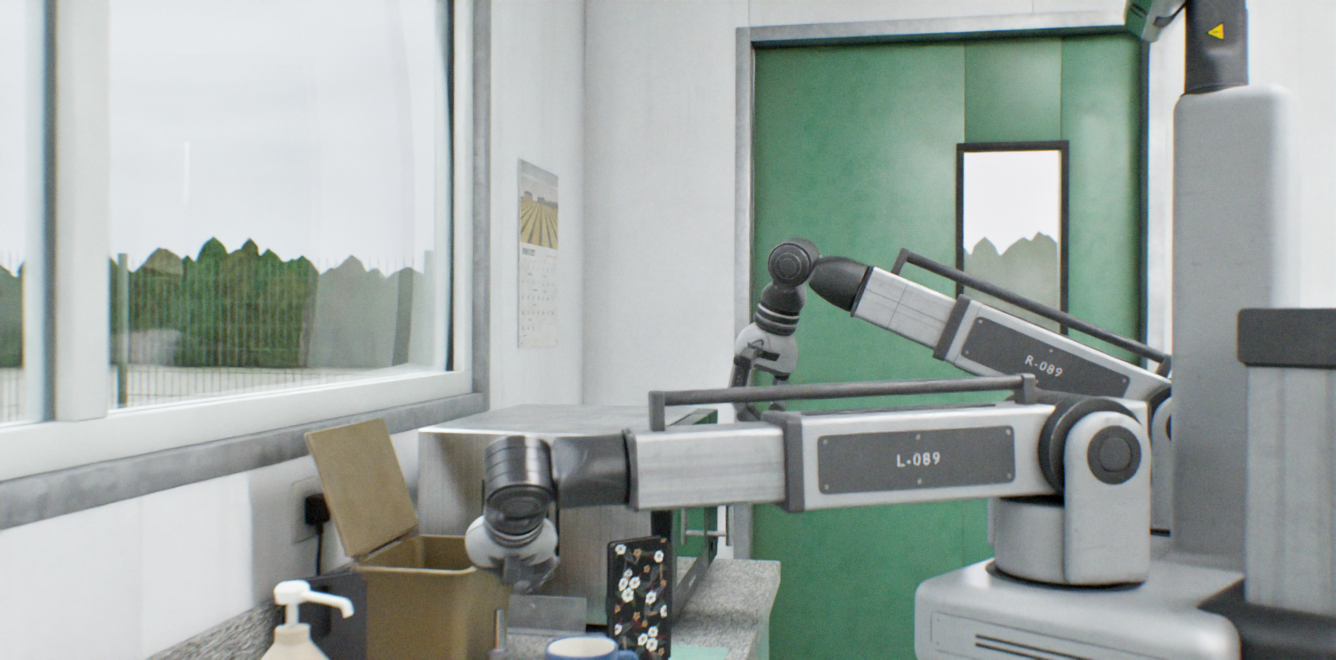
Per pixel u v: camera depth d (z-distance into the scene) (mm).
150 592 1172
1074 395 1058
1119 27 2732
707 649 1487
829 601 2912
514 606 1584
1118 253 2772
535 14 2527
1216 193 1110
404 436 1818
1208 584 1044
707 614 1666
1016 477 1034
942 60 2852
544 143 2602
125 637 1133
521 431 1587
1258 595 935
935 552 2860
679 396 1014
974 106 2837
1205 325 1117
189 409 1271
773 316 1462
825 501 1001
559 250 2734
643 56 2940
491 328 2239
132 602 1144
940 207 2854
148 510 1168
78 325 1091
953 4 2787
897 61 2874
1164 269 2693
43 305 1095
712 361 2907
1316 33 2627
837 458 1002
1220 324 1108
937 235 2856
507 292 2338
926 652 1048
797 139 2924
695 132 2914
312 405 1554
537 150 2547
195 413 1283
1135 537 1007
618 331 2956
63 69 1089
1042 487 1038
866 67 2889
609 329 2960
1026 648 977
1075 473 998
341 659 1199
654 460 981
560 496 974
